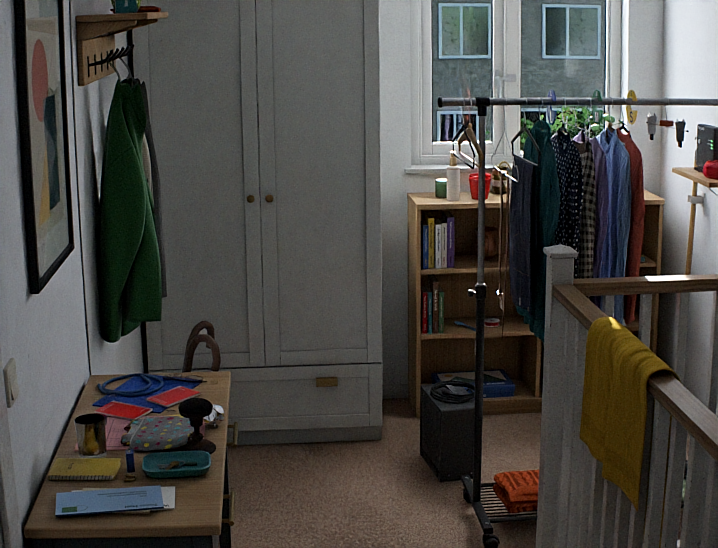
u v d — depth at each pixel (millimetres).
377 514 4085
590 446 2991
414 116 5134
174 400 2896
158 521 2220
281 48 4366
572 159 3563
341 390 4700
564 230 3650
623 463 2734
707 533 2233
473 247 5164
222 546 3227
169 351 4601
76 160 3074
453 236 4894
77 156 3074
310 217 4526
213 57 4351
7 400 2152
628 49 5042
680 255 4959
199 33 4326
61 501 2278
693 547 2366
